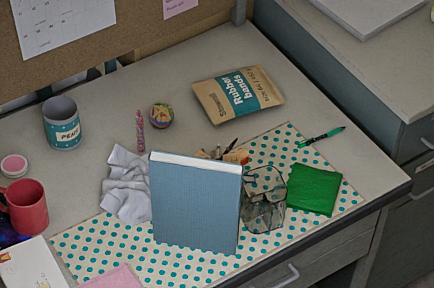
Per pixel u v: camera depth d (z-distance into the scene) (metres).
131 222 1.867
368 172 1.965
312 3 2.137
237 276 1.796
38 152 1.998
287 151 2.001
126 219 1.863
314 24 2.094
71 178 1.952
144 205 1.869
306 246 1.868
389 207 2.054
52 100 1.968
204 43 2.219
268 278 1.934
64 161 1.982
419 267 2.680
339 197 1.920
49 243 1.843
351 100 2.078
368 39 2.062
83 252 1.830
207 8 2.159
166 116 2.007
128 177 1.913
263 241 1.848
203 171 1.626
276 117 2.067
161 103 2.011
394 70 2.000
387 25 2.081
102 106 2.086
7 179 1.949
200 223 1.759
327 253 2.018
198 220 1.753
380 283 2.591
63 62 2.015
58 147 1.989
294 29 2.158
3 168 1.949
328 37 2.067
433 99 1.945
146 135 2.031
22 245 1.786
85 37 2.000
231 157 1.854
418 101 1.942
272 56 2.191
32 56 1.949
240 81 2.081
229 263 1.814
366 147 2.010
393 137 1.997
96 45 2.036
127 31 2.060
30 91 2.021
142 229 1.866
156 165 1.642
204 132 2.038
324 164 1.978
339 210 1.899
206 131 2.040
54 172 1.962
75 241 1.846
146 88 2.123
